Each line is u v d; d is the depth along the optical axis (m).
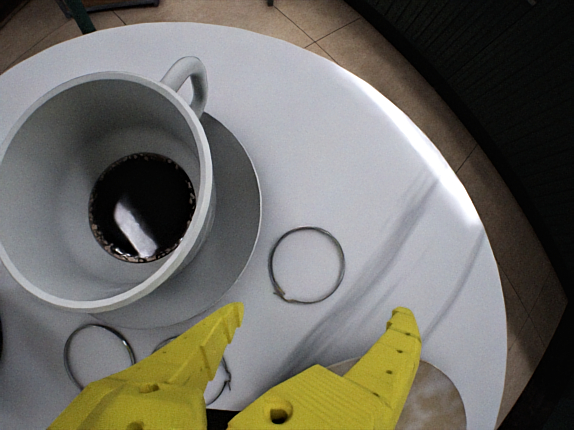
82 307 0.069
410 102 1.054
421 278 0.165
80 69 0.150
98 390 0.050
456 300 0.167
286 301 0.148
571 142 0.684
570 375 0.944
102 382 0.054
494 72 0.782
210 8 0.977
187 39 0.164
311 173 0.163
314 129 0.168
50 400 0.118
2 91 0.138
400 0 0.871
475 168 1.065
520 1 0.538
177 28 0.165
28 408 0.114
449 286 0.168
